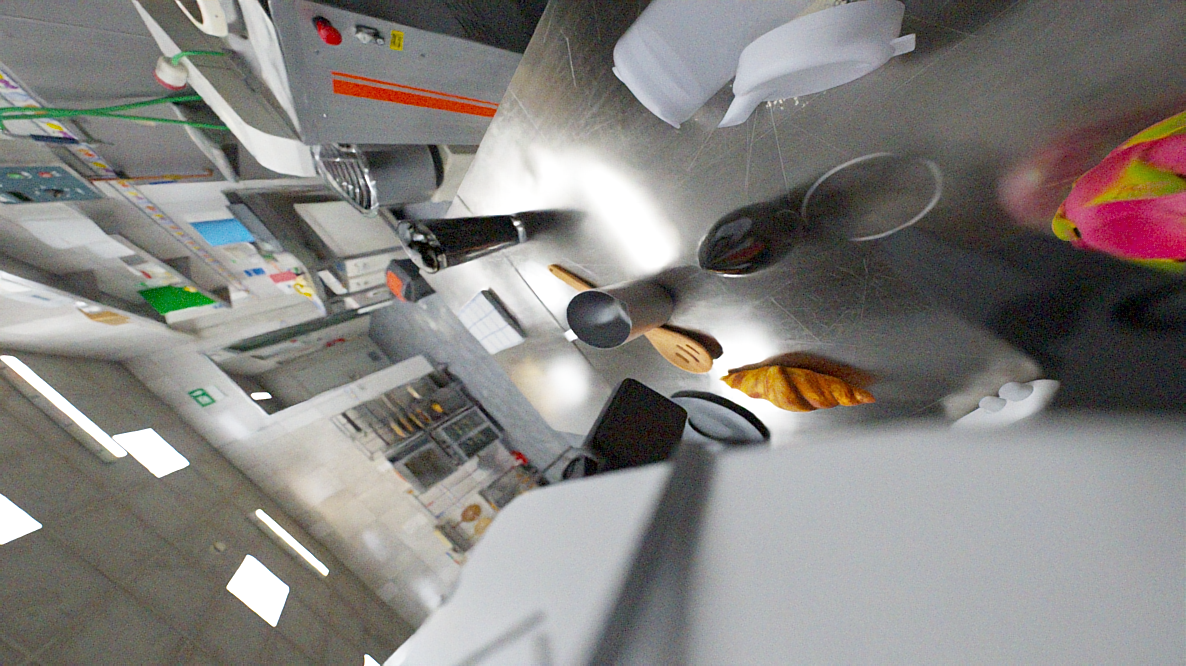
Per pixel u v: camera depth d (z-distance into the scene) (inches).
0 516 61.59
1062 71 5.56
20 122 44.38
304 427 166.16
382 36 26.19
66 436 87.51
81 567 65.99
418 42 28.16
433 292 96.65
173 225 74.94
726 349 13.89
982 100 6.23
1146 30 4.96
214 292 112.24
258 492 147.24
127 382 130.90
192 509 104.69
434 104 35.81
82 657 55.49
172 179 60.85
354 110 32.15
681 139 10.00
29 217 58.20
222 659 74.69
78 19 37.40
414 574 174.70
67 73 41.54
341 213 85.79
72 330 99.52
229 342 159.17
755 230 7.35
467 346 142.41
